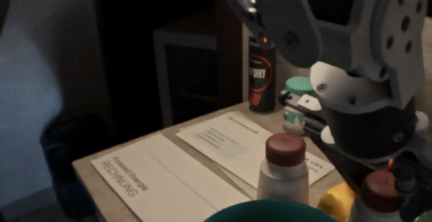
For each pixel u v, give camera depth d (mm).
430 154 220
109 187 466
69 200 1493
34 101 1452
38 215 1628
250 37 574
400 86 173
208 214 424
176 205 435
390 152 223
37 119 1495
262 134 577
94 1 1318
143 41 1486
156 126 1720
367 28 144
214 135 573
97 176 485
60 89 1510
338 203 378
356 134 211
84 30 1463
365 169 320
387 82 191
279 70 652
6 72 1312
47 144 1384
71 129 1441
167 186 463
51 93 1490
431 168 225
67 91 1536
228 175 492
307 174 365
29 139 1507
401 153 239
